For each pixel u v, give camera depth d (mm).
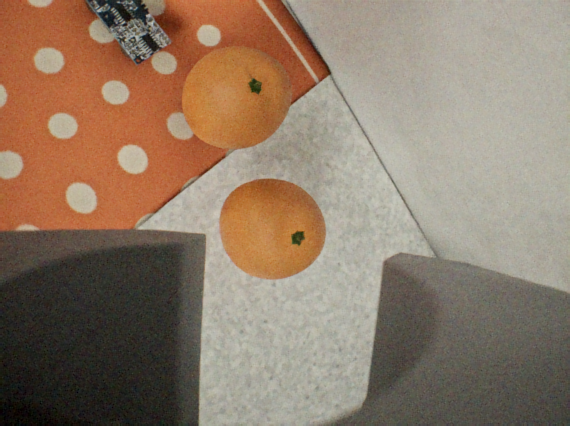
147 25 201
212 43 233
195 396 88
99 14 189
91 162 193
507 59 192
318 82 270
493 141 222
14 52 179
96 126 196
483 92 210
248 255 193
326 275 258
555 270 241
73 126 190
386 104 262
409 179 287
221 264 223
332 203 267
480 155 234
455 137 239
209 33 233
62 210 183
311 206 206
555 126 193
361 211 278
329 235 262
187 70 224
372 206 283
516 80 194
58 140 186
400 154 279
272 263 194
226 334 219
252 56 197
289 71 258
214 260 222
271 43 253
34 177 178
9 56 177
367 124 285
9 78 177
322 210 262
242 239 192
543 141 202
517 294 50
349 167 277
